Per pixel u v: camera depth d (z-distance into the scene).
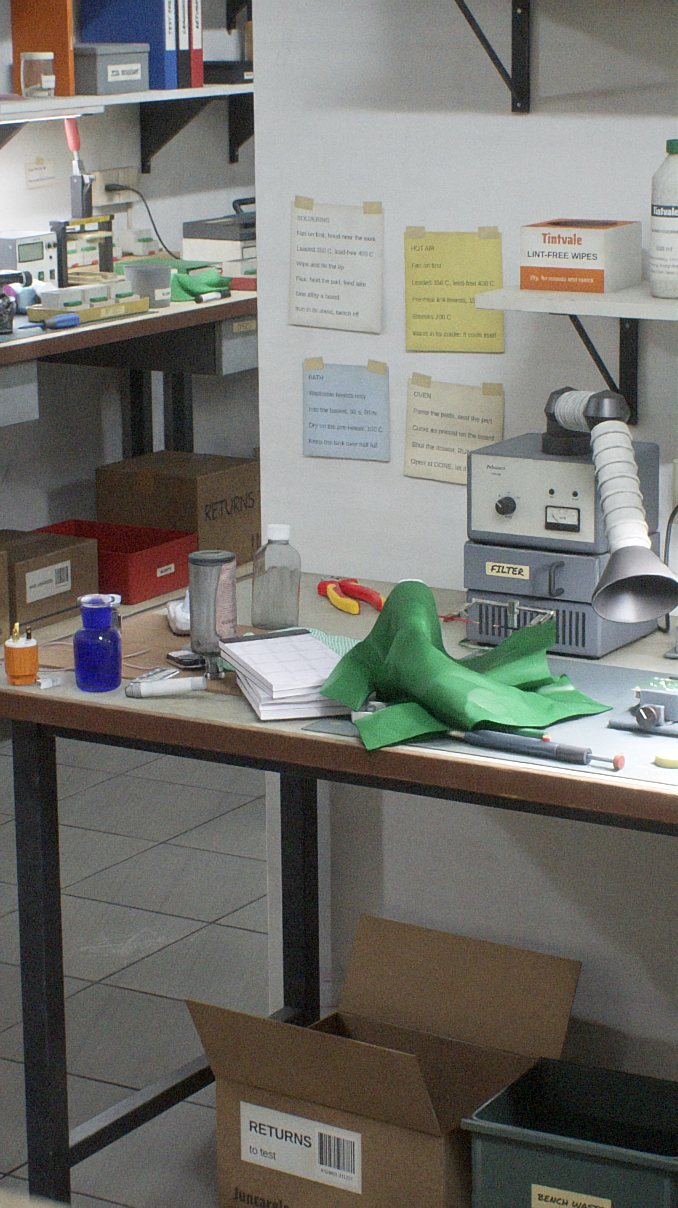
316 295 3.986
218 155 7.458
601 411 3.306
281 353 4.038
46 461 6.964
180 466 6.875
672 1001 3.913
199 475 6.755
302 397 4.034
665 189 3.484
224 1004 4.597
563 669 3.508
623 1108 3.516
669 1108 3.486
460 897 4.060
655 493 3.630
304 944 4.132
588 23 3.695
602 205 3.735
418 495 3.966
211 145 7.426
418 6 3.818
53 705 3.408
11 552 6.306
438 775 3.145
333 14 3.888
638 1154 3.276
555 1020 3.842
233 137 7.478
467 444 3.907
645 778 3.046
